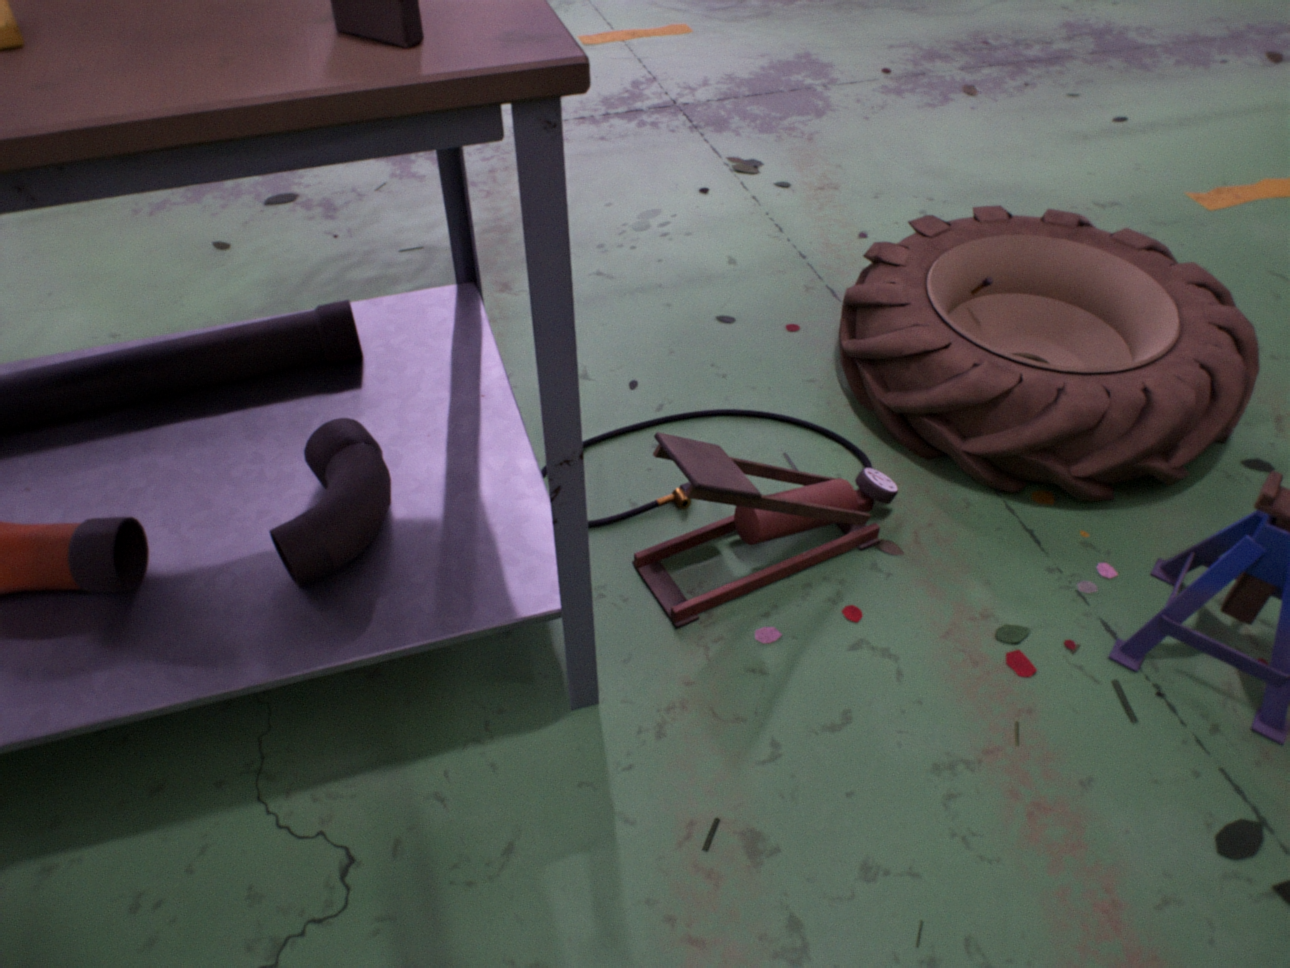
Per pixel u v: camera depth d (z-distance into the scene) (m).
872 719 0.991
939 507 1.211
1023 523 1.190
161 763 0.956
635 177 1.857
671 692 1.016
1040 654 1.048
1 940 0.830
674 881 0.870
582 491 0.793
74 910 0.850
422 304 1.258
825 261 1.633
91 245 1.689
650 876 0.873
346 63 0.539
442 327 1.220
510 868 0.879
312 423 1.086
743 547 1.164
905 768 0.950
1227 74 2.241
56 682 0.836
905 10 2.552
